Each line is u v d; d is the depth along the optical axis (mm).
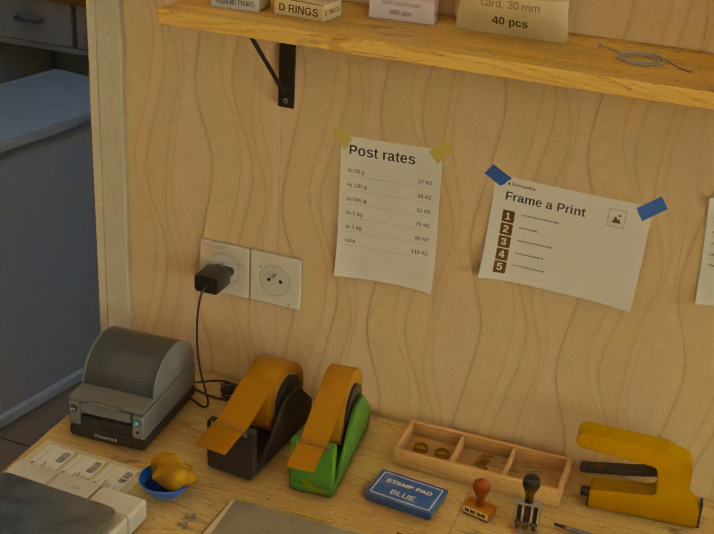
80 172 3034
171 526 1501
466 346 1672
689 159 1452
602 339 1590
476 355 1672
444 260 1631
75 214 3061
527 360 1645
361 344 1736
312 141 1634
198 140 1701
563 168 1516
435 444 1696
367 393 1766
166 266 1811
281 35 1389
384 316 1702
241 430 1569
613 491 1568
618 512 1581
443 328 1674
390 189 1617
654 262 1521
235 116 1663
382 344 1722
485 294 1628
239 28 1405
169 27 1646
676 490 1541
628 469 1557
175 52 1658
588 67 1296
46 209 2962
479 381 1687
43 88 3138
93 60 1699
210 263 1767
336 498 1574
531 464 1664
